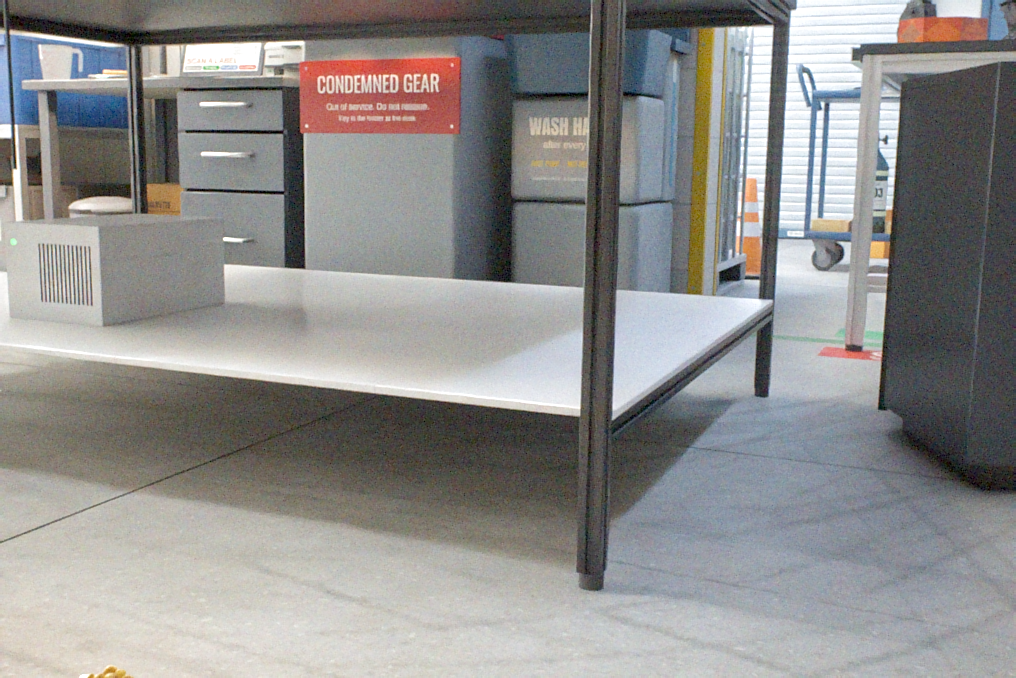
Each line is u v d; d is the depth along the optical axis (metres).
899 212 2.153
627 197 2.924
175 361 1.643
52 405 2.325
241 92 3.161
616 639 1.237
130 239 2.005
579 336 1.926
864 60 2.999
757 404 2.432
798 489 1.809
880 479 1.873
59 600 1.321
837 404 2.444
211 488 1.769
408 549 1.509
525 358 1.709
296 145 3.184
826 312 3.918
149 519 1.616
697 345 1.851
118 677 1.011
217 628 1.250
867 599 1.360
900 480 1.869
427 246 2.973
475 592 1.364
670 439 2.119
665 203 3.203
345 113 3.019
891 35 7.106
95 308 1.958
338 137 3.040
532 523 1.623
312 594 1.350
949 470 1.934
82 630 1.240
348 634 1.239
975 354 1.768
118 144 4.188
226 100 3.186
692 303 2.386
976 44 2.868
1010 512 1.706
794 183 7.461
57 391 2.460
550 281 3.049
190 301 2.175
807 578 1.425
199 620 1.271
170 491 1.750
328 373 1.571
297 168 3.198
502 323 2.062
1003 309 1.754
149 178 4.091
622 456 1.993
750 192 4.968
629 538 1.565
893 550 1.532
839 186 7.346
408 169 2.964
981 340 1.763
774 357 3.012
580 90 2.904
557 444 2.070
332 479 1.827
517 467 1.913
